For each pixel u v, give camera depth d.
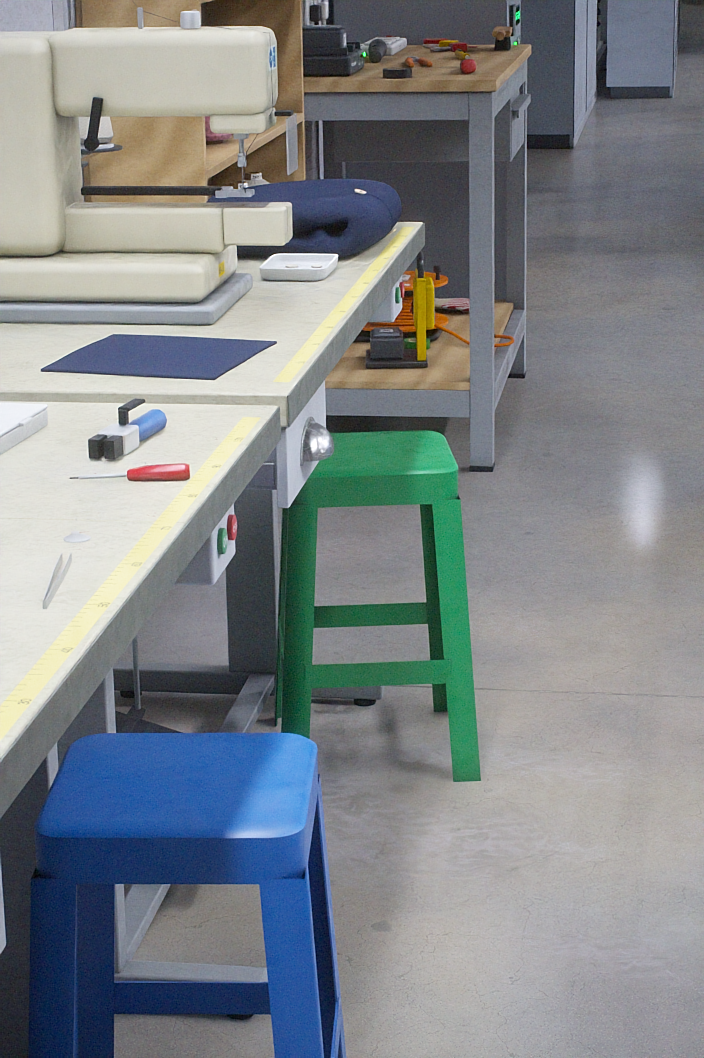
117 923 2.551
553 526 4.496
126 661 3.758
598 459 5.009
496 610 3.984
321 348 2.496
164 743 2.144
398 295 3.193
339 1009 2.222
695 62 15.756
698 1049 2.478
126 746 2.138
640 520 4.526
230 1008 2.267
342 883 2.907
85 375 2.379
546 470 4.924
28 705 1.417
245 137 2.684
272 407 2.216
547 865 2.948
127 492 1.914
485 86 4.681
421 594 4.082
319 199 3.081
